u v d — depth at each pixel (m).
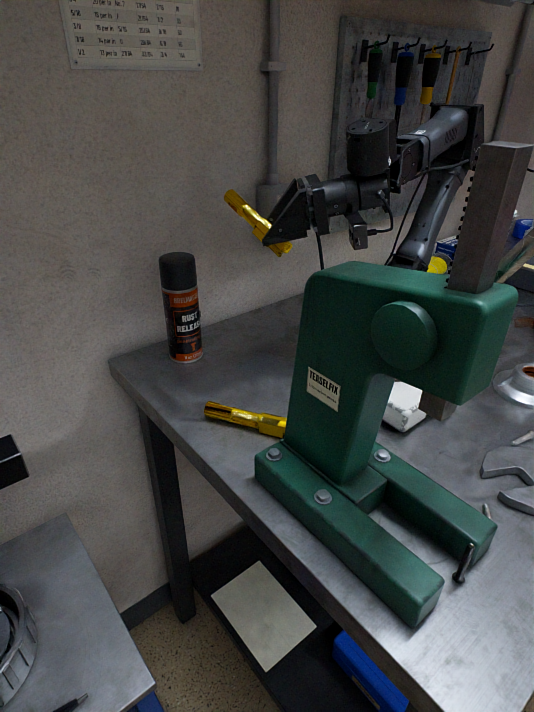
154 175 0.794
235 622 1.156
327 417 0.519
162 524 1.099
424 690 0.406
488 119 1.369
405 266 0.917
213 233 0.922
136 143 0.752
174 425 0.712
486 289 0.353
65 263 0.761
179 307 0.804
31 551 0.701
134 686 0.547
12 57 0.604
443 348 0.366
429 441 0.683
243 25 0.781
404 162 0.723
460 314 0.344
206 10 0.733
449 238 1.416
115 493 1.054
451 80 1.110
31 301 0.753
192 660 1.245
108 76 0.685
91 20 0.640
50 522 0.747
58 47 0.631
